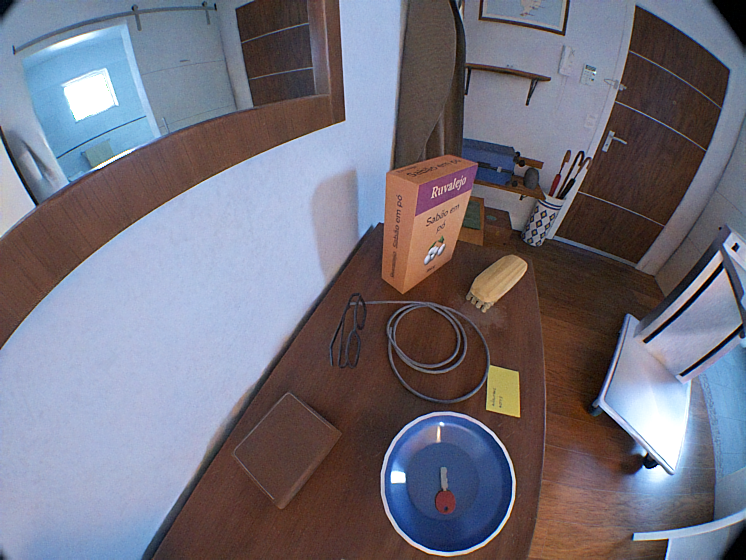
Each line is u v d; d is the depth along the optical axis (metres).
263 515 0.198
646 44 0.571
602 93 1.000
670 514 0.382
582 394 0.960
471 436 0.242
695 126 0.663
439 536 0.173
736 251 0.354
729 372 0.712
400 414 0.280
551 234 1.893
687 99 0.597
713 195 0.785
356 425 0.273
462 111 0.537
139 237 0.135
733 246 0.370
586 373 1.035
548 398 0.977
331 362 0.325
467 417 0.242
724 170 0.631
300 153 0.272
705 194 0.864
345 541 0.183
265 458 0.230
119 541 0.114
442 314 0.387
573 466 0.736
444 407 0.283
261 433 0.250
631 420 0.668
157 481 0.174
